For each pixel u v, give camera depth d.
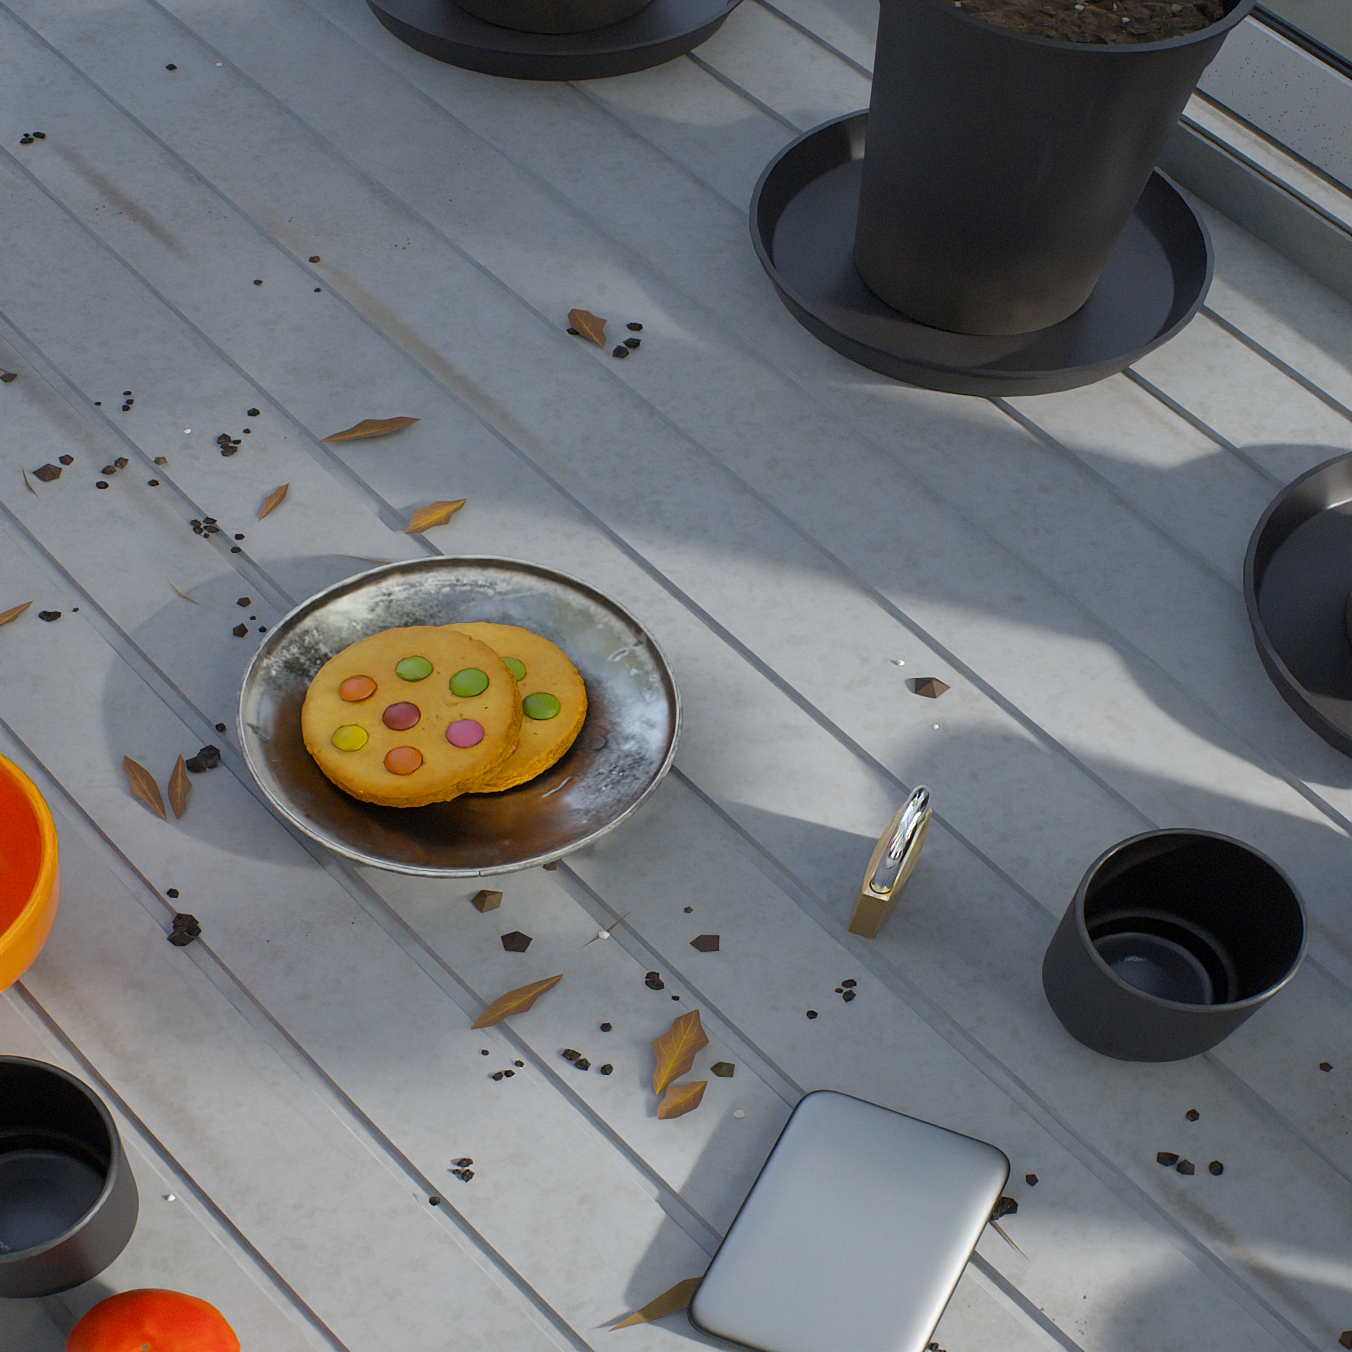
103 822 0.897
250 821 0.903
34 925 0.791
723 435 1.042
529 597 0.958
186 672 0.943
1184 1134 0.852
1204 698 0.975
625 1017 0.865
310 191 1.118
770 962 0.884
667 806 0.922
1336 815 0.947
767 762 0.939
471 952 0.876
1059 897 0.911
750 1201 0.811
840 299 1.095
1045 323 1.087
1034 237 1.010
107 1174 0.721
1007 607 0.996
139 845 0.892
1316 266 1.131
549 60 1.156
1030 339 1.089
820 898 0.903
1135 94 0.918
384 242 1.100
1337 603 1.007
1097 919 0.882
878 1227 0.806
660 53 1.179
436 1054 0.850
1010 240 1.012
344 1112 0.836
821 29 1.225
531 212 1.120
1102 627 0.997
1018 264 1.030
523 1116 0.837
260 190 1.116
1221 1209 0.835
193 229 1.097
